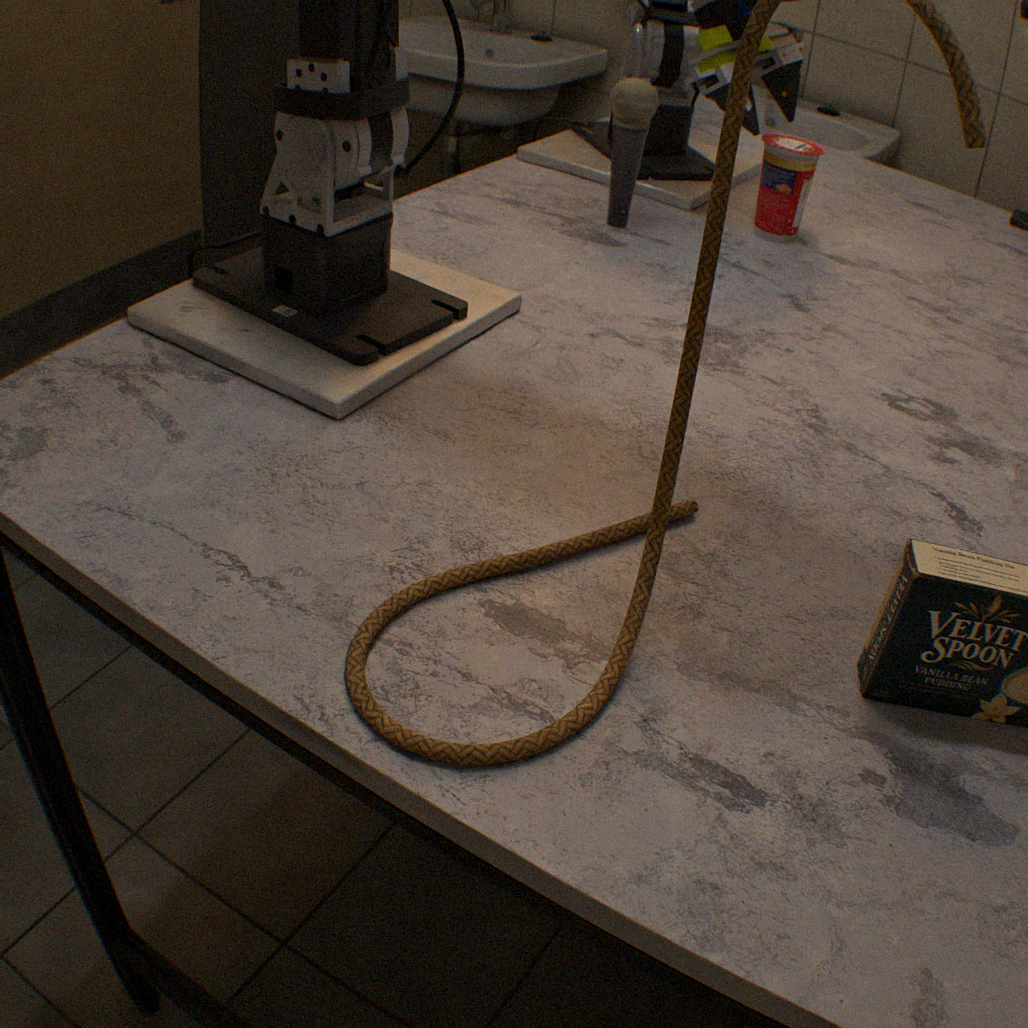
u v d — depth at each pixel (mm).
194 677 566
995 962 409
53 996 1186
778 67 1032
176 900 1350
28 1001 1170
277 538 606
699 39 974
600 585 601
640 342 852
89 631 1749
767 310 934
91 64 1945
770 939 420
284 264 779
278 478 653
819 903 437
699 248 1040
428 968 1318
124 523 602
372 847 1470
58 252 2107
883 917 431
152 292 2425
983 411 829
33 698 826
